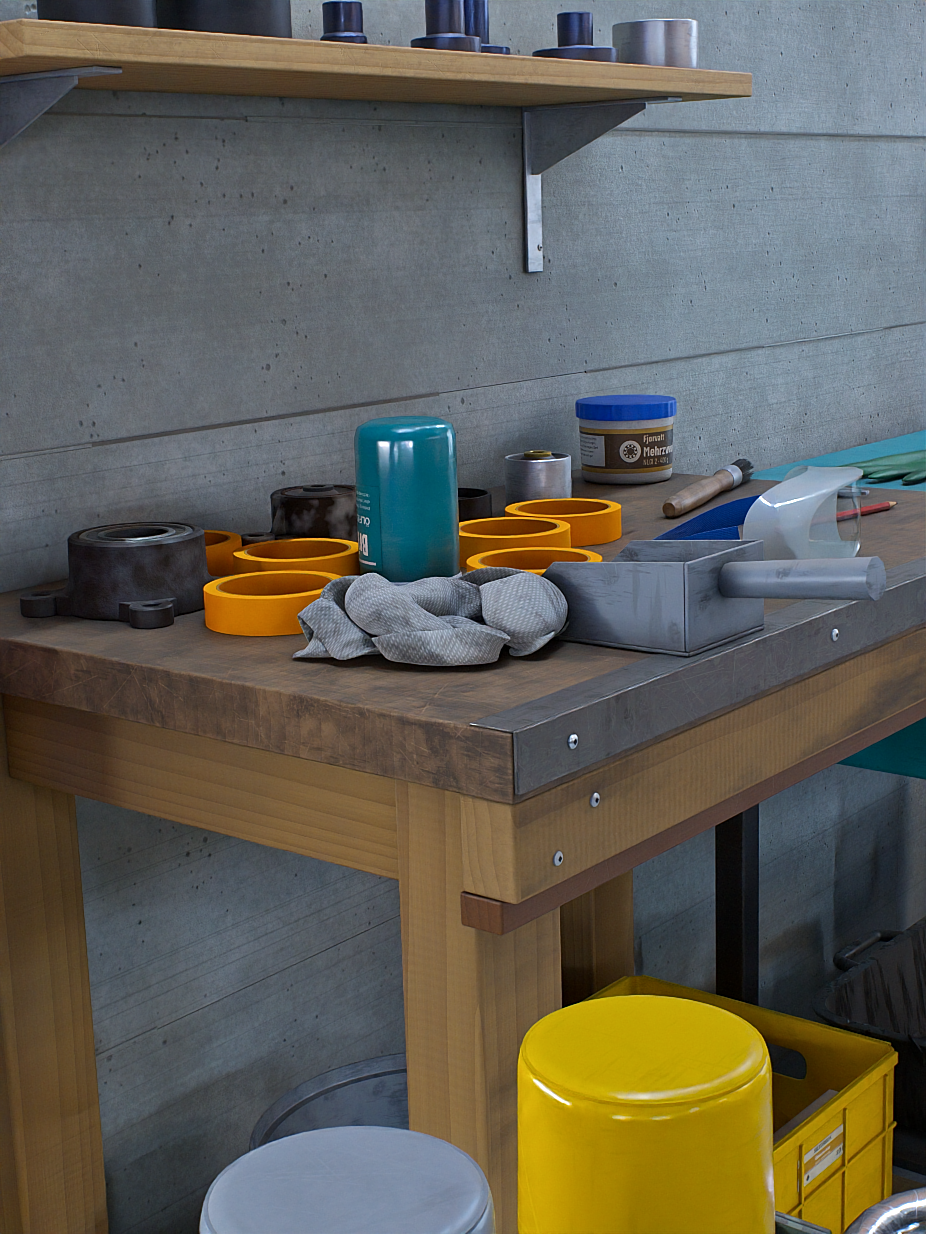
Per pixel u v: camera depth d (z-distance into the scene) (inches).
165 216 57.75
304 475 63.84
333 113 63.08
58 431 55.39
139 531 52.27
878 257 95.55
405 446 51.18
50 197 54.23
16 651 48.01
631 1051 17.56
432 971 41.63
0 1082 53.65
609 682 41.49
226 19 50.88
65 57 44.44
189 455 59.57
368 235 65.12
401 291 66.81
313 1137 16.11
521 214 71.81
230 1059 64.13
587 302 75.87
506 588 44.32
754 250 85.78
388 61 53.32
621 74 62.39
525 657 44.27
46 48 43.96
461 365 69.94
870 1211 27.61
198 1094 63.08
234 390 60.86
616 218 76.83
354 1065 60.90
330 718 41.09
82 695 46.59
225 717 43.31
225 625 47.79
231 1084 64.31
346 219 64.15
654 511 65.02
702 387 83.45
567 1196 17.09
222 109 59.12
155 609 48.63
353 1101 60.71
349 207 64.21
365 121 64.25
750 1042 17.69
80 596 50.16
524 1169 17.68
